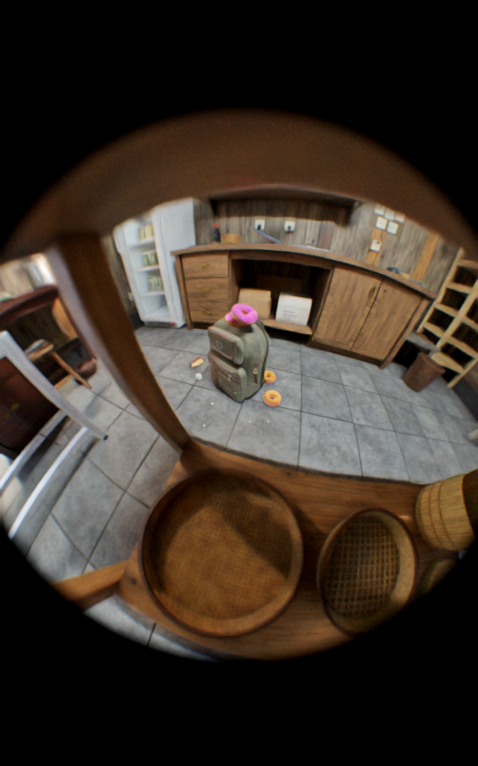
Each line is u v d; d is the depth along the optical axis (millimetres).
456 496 128
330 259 712
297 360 1112
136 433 618
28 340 497
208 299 1179
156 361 1054
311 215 829
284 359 1113
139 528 338
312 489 328
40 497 222
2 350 136
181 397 804
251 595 150
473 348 675
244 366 636
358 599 109
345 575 158
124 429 624
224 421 706
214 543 232
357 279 734
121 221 75
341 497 303
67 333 794
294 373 999
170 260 1018
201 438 634
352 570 163
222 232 1129
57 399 332
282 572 185
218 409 757
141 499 415
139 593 122
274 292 1419
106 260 103
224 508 293
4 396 275
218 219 1034
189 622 90
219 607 128
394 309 746
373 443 601
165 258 959
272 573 185
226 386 746
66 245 59
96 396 764
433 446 527
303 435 656
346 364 1118
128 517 356
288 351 1205
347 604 106
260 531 256
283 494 323
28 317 456
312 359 1135
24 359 203
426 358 839
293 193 672
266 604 134
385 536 200
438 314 870
